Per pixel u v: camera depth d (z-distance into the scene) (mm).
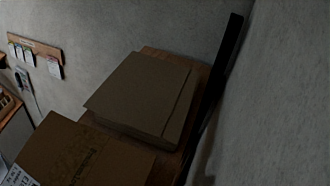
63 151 256
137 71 563
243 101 332
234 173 230
